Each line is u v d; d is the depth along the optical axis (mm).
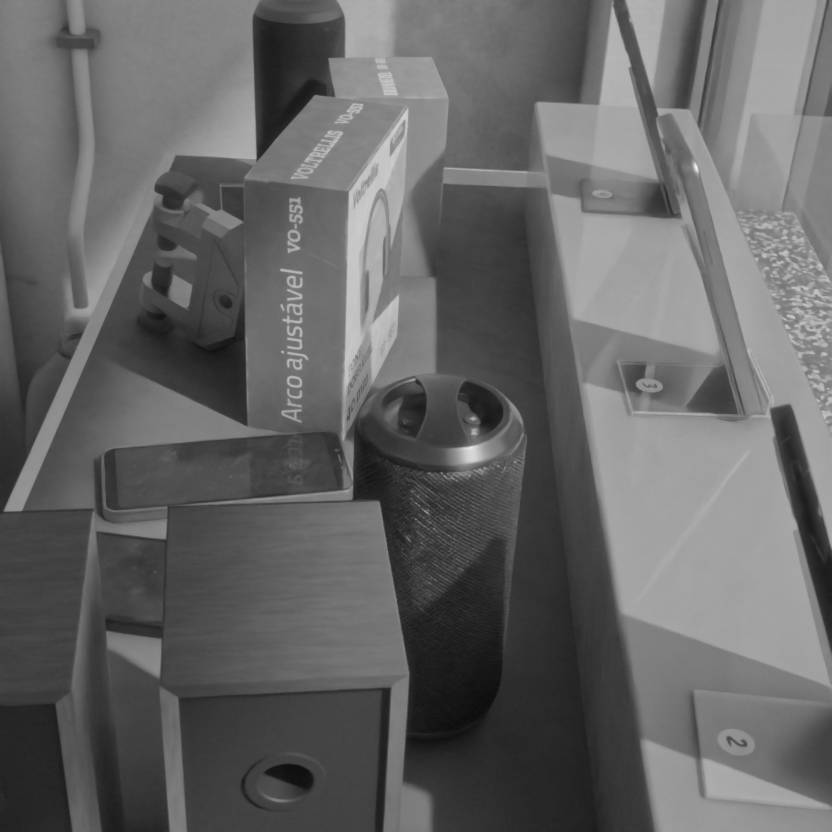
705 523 703
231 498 869
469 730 722
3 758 489
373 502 569
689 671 610
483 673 687
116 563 810
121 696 732
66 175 1548
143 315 1059
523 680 756
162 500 864
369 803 524
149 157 1534
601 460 747
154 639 770
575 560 795
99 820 547
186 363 1025
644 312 894
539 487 911
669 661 615
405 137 979
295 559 535
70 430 943
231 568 529
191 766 502
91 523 549
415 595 647
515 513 648
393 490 619
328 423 939
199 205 987
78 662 491
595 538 722
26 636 492
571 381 856
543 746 715
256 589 519
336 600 516
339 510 563
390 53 1462
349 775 514
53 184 1554
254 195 858
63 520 550
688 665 613
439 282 1155
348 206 847
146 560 814
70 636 493
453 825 668
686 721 583
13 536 540
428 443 609
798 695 600
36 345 1673
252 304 901
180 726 490
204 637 495
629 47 945
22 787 498
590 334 866
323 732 500
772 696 599
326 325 897
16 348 1676
